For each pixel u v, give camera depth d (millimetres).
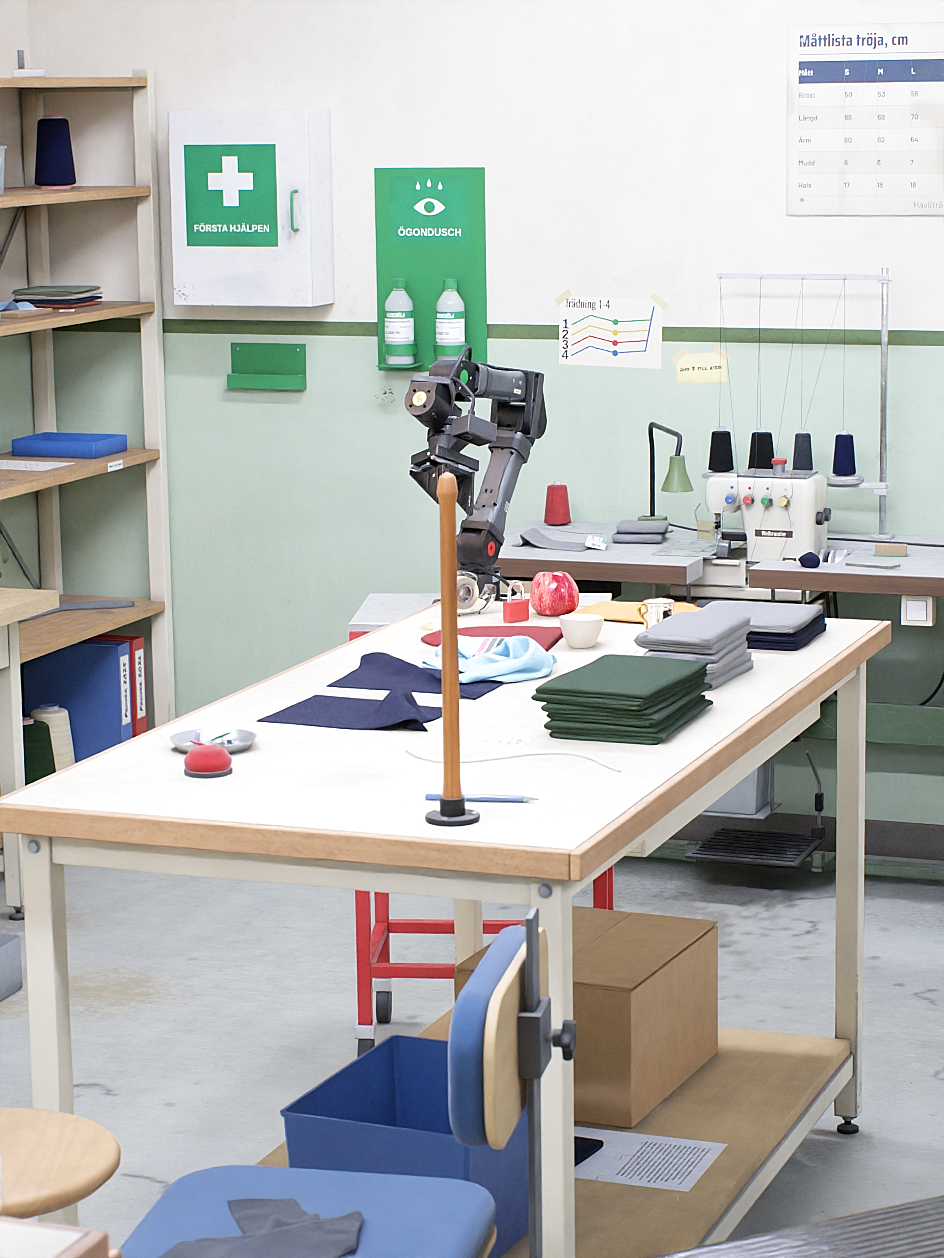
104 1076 5422
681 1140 4562
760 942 6206
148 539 7367
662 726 4068
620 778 3854
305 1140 4062
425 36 6946
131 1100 5291
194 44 7159
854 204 6648
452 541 3576
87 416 7439
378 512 7200
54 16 7279
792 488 6397
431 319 7058
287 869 3669
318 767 3942
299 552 7295
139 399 7378
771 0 6640
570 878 3496
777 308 6758
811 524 6403
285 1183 3452
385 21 6975
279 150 6972
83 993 5924
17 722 6382
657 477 6930
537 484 7040
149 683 7509
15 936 5951
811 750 6912
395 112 7005
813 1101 4803
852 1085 5047
